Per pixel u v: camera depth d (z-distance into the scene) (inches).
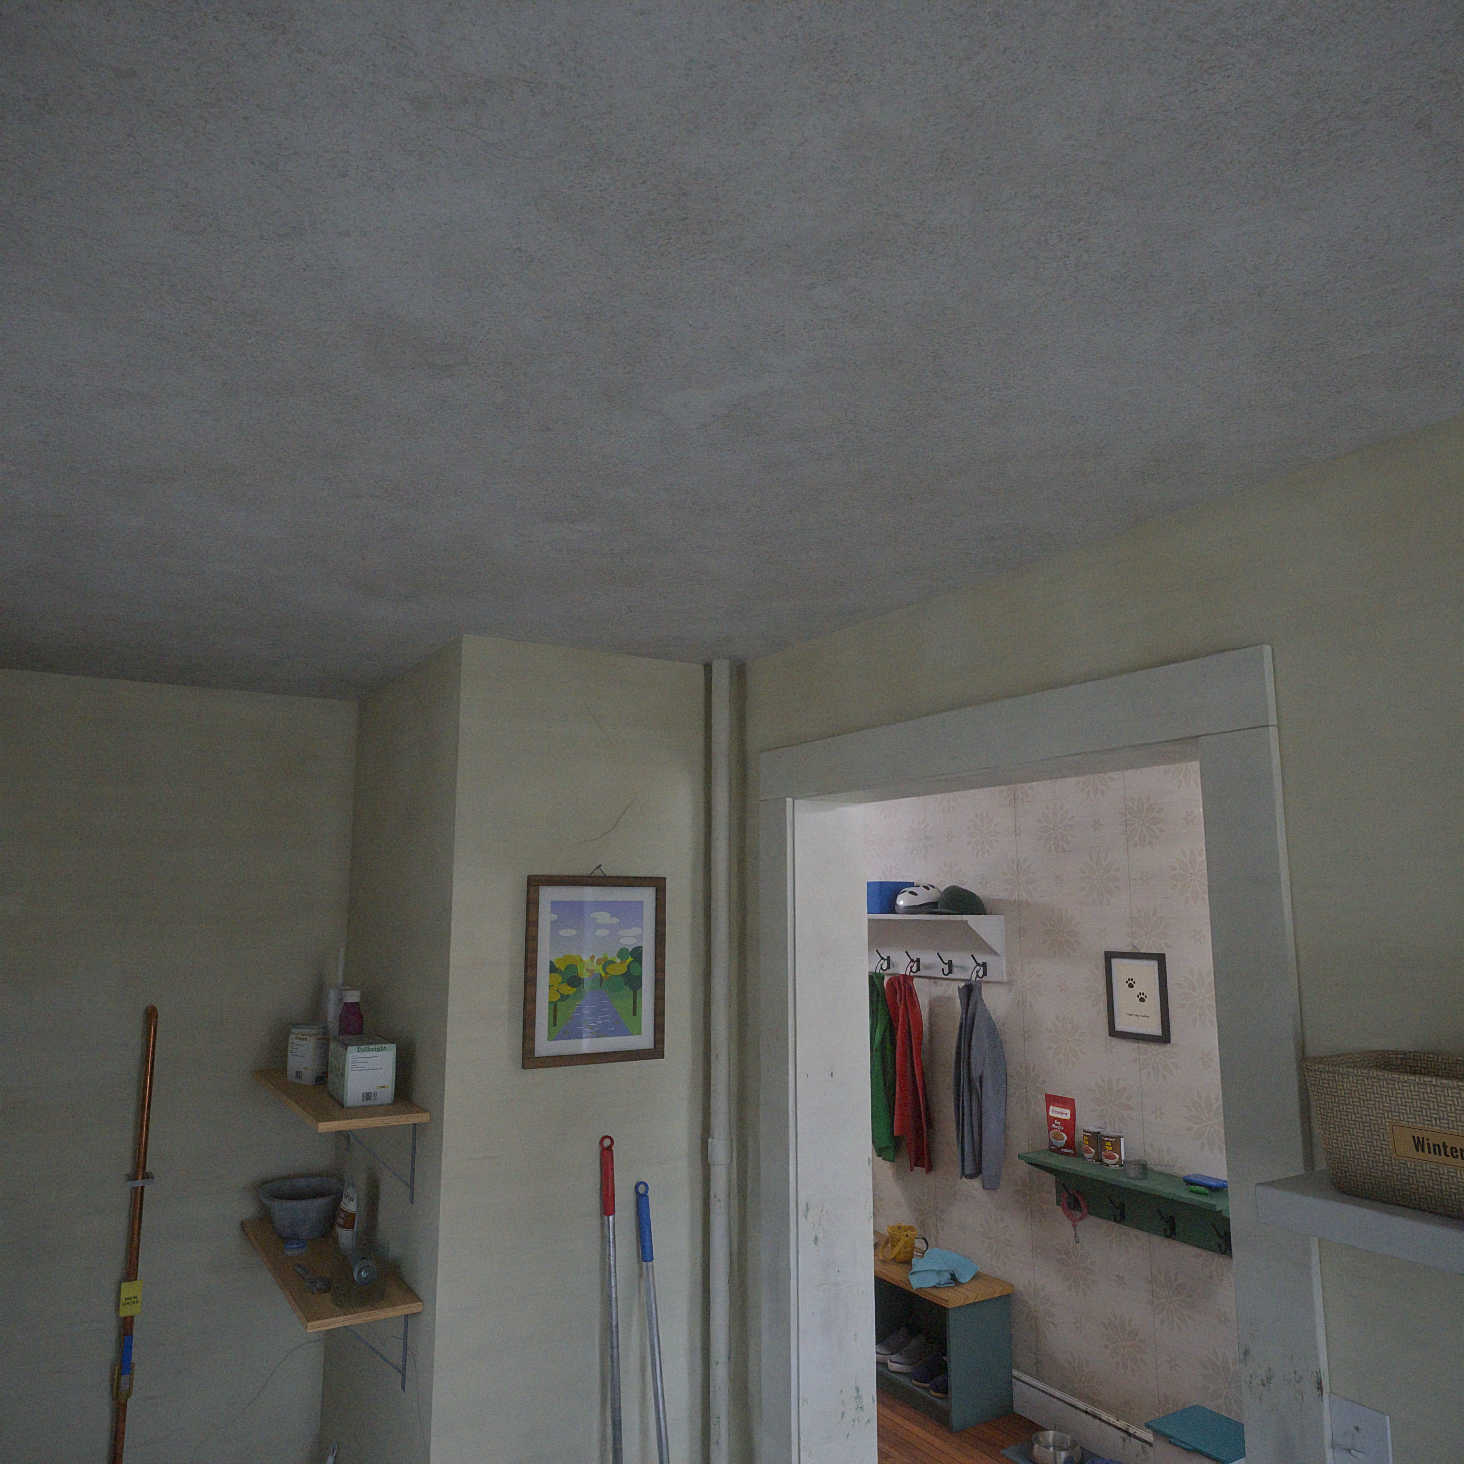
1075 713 68.07
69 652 98.99
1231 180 34.61
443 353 45.46
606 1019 93.82
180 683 112.73
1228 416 51.26
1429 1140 41.96
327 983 117.06
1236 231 37.22
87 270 39.53
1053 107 31.45
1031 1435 154.96
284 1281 91.05
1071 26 28.56
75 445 54.54
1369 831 52.97
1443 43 29.12
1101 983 156.04
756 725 100.63
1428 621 51.45
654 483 59.41
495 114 31.74
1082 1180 155.17
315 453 55.49
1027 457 55.95
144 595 80.84
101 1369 102.35
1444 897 49.88
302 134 32.57
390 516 64.45
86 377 47.53
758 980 96.90
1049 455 55.70
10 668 105.66
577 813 95.34
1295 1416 52.97
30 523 65.65
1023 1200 164.89
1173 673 62.27
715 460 56.34
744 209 36.06
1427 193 35.24
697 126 32.23
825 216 36.42
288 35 28.87
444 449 55.00
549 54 29.51
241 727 116.06
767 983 94.40
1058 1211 159.18
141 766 110.74
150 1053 105.03
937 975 183.65
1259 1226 55.29
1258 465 56.95
